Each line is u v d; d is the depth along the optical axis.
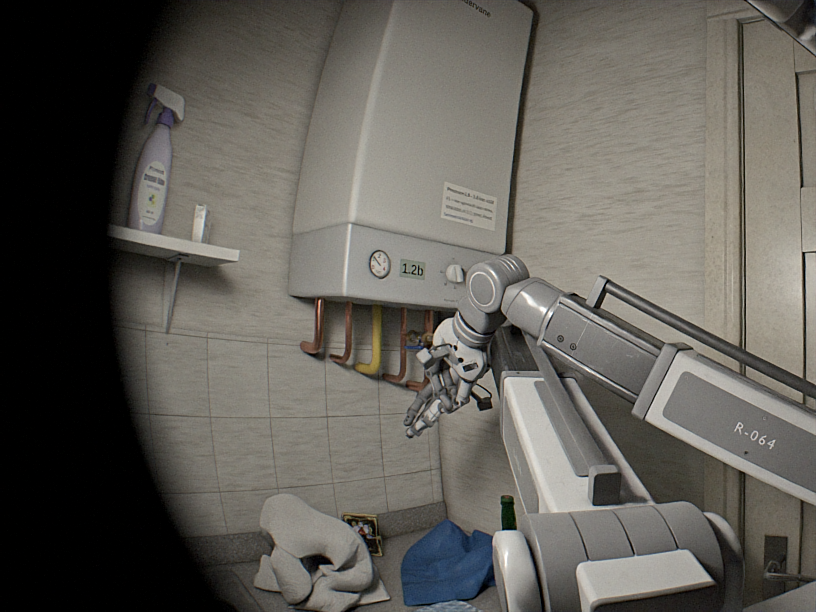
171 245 0.466
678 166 1.039
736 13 1.019
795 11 0.488
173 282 0.539
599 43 1.169
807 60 0.968
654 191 1.052
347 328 0.911
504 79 1.112
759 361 0.593
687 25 1.082
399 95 0.845
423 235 0.906
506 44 1.114
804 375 0.902
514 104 1.145
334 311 0.967
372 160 0.794
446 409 0.716
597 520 0.340
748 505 0.892
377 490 0.991
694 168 1.025
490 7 1.058
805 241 0.924
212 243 0.685
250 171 0.771
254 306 0.774
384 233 0.830
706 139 1.003
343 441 0.933
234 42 0.696
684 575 0.308
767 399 0.552
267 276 0.810
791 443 0.539
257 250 0.789
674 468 0.955
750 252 0.959
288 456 0.790
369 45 0.828
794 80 0.972
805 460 0.534
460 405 0.713
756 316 0.938
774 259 0.940
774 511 0.873
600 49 1.164
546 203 1.156
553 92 1.200
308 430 0.852
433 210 0.928
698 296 0.985
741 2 1.019
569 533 0.318
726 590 0.348
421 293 0.903
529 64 1.251
